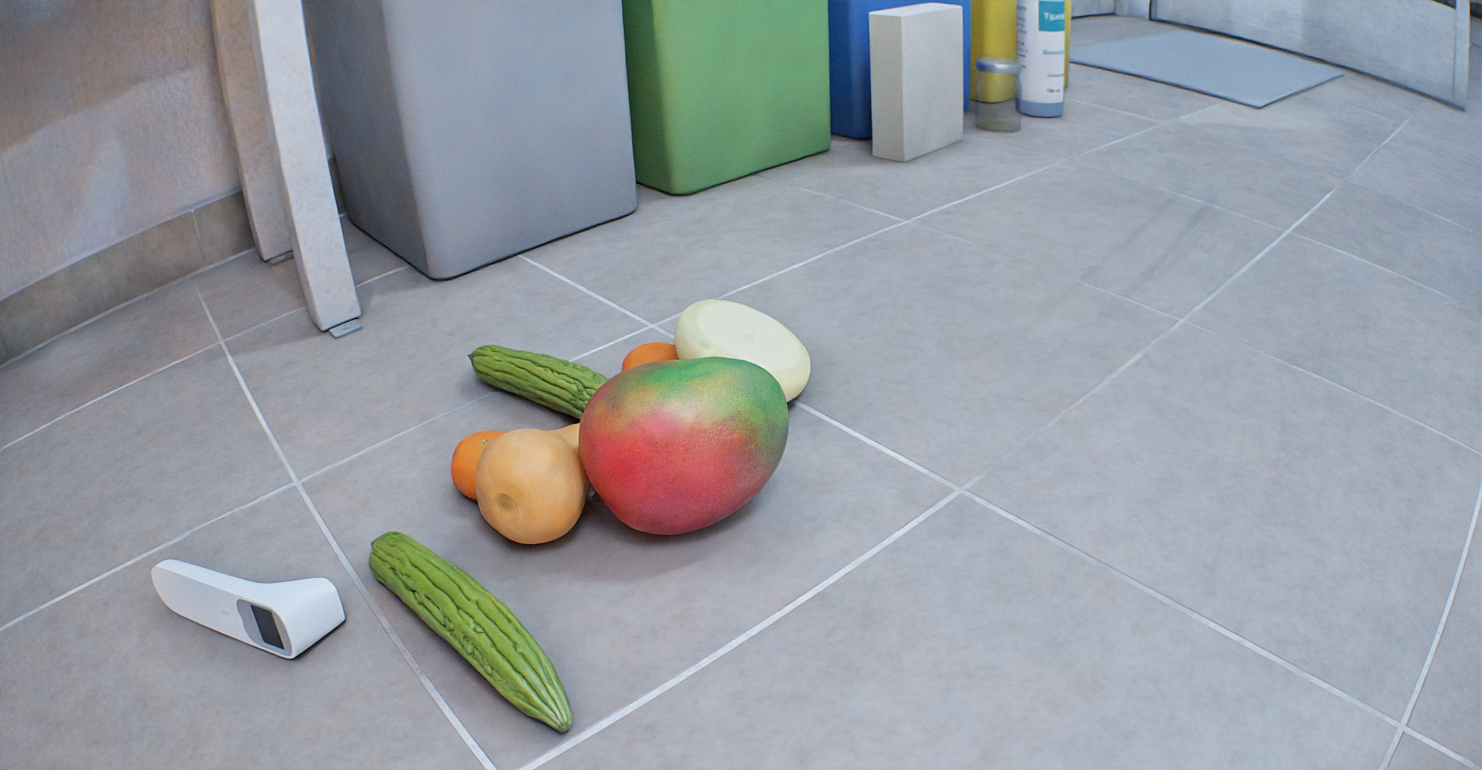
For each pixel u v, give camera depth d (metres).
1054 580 0.486
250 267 1.004
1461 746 0.318
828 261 0.875
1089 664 0.429
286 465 0.629
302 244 0.771
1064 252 0.870
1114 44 1.886
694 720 0.422
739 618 0.481
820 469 0.592
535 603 0.498
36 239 0.839
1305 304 0.753
